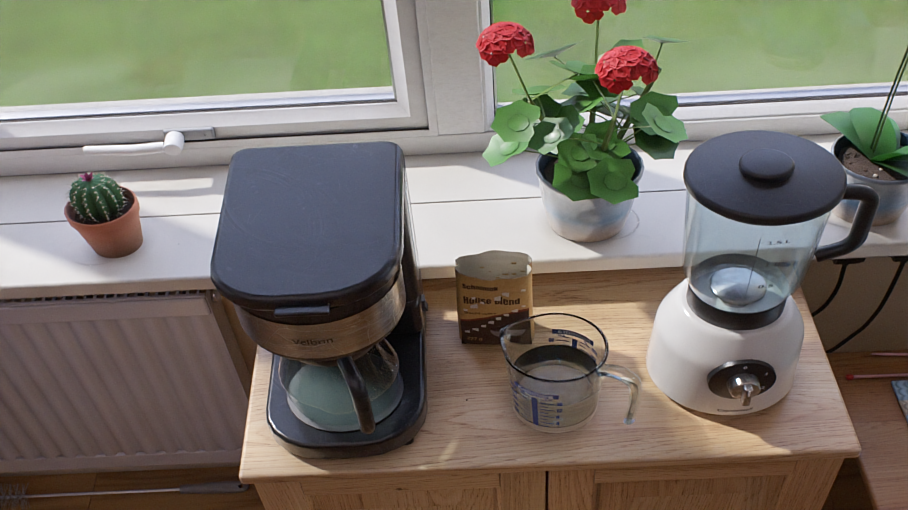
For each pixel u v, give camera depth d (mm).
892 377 1476
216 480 2005
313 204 1092
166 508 1966
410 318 1296
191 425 1779
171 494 1988
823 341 1757
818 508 1348
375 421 1227
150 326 1553
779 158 1030
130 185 1531
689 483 1300
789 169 1018
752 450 1219
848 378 1471
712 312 1156
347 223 1068
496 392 1300
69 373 1651
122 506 1974
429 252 1396
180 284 1394
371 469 1228
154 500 1980
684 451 1223
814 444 1221
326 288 1002
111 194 1350
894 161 1335
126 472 2030
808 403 1263
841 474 1942
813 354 1317
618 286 1420
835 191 1011
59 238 1455
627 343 1346
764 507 1358
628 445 1233
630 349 1339
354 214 1077
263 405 1305
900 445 1394
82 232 1374
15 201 1519
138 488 2002
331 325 1033
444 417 1277
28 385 1671
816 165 1039
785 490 1309
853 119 1350
